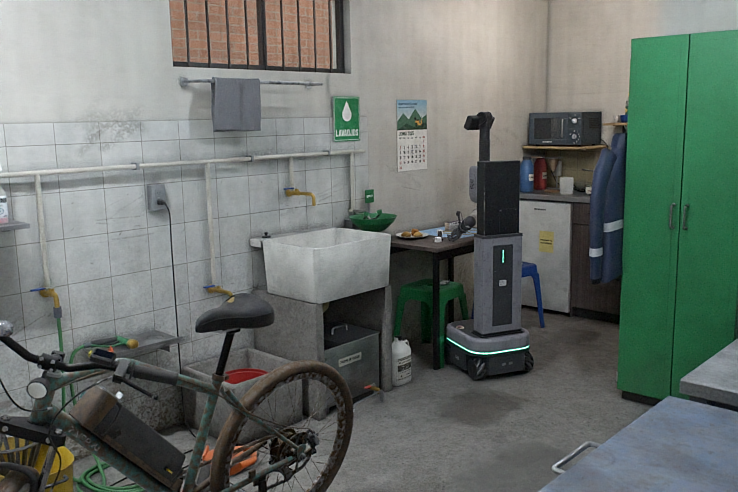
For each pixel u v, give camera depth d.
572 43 5.752
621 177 3.702
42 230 3.038
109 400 2.006
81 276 3.231
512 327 4.272
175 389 3.648
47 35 3.025
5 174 2.909
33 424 1.888
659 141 3.551
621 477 1.247
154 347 3.272
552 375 4.281
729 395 1.658
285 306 3.757
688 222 3.510
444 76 4.967
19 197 3.003
